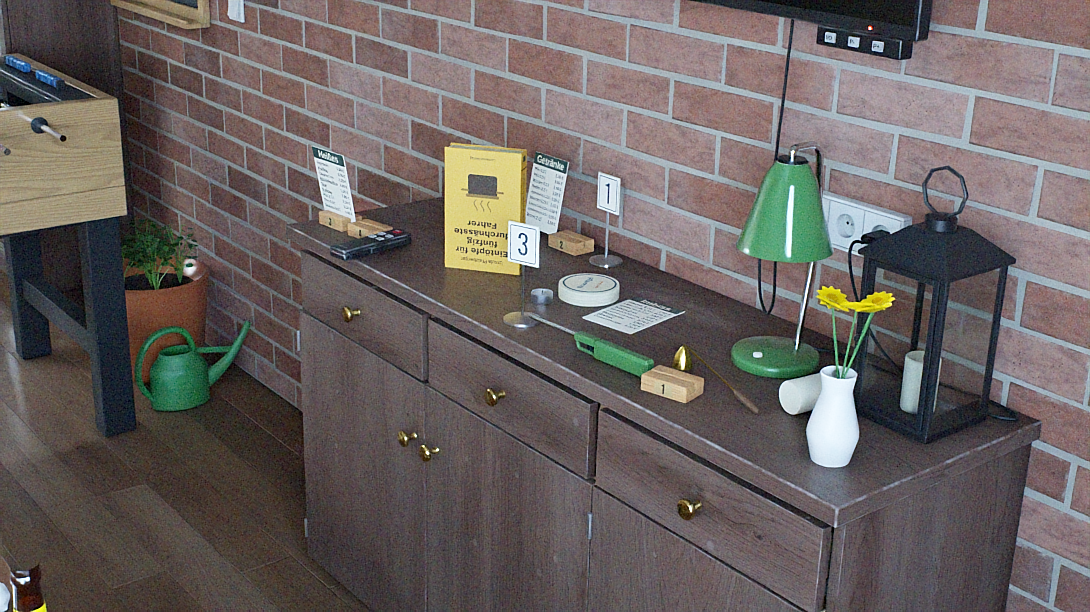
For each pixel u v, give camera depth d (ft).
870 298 5.915
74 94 11.604
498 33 9.379
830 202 7.219
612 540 7.023
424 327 8.132
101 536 10.736
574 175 9.019
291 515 11.122
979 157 6.526
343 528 9.473
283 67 11.922
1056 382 6.432
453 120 10.007
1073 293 6.283
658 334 7.448
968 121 6.550
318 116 11.620
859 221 7.089
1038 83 6.205
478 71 9.645
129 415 12.441
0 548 10.529
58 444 12.213
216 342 14.289
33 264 13.753
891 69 6.833
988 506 6.505
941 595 6.468
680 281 8.279
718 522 6.342
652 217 8.474
